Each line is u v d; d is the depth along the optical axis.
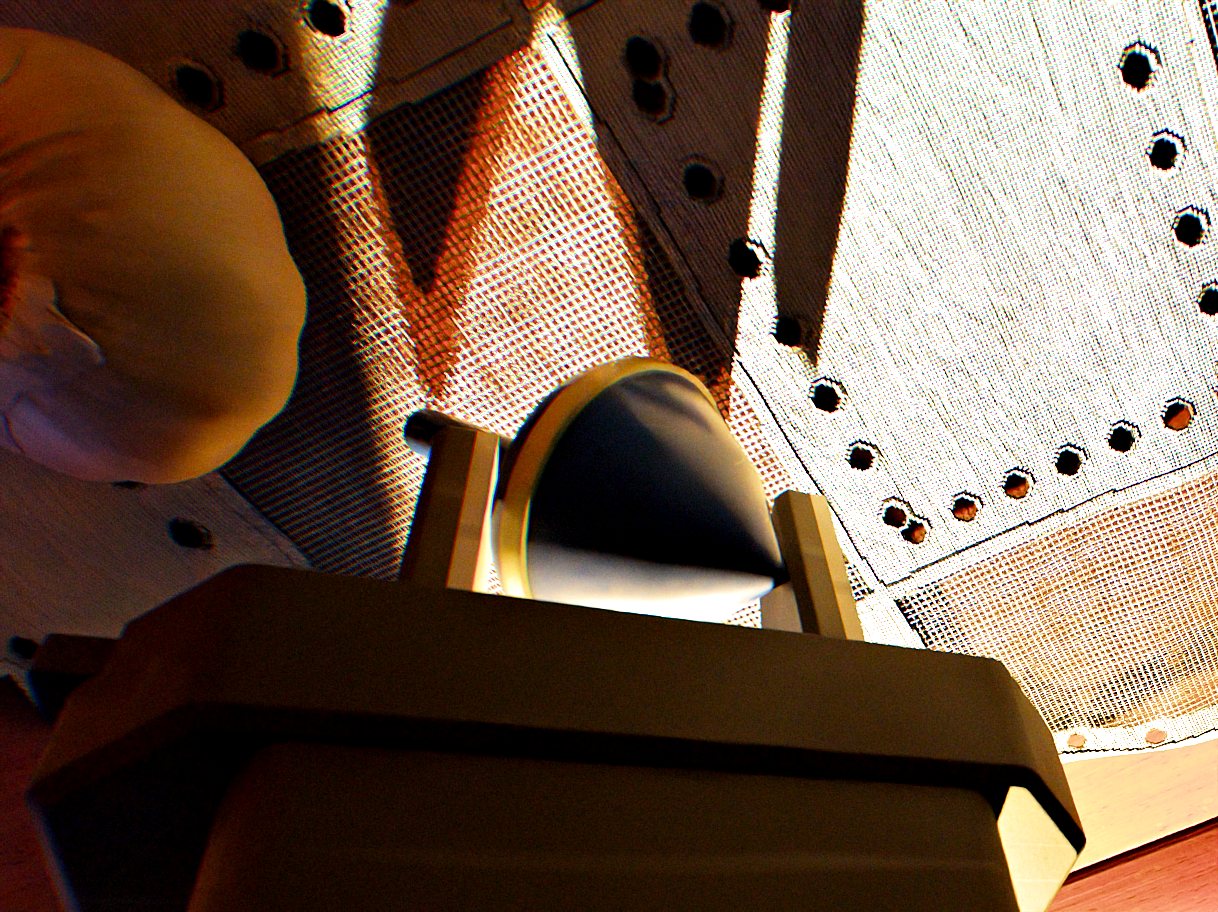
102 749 0.108
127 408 0.148
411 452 0.202
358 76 0.165
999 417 0.208
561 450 0.162
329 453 0.200
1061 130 0.181
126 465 0.155
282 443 0.194
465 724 0.117
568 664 0.128
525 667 0.125
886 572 0.226
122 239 0.138
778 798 0.130
